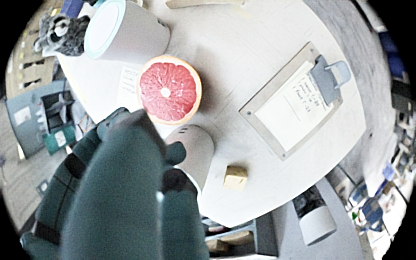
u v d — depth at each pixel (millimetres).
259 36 144
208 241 1471
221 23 145
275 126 193
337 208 648
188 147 168
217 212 354
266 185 271
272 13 114
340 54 100
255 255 718
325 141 191
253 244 1232
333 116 164
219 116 221
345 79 95
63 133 1457
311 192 574
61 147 1437
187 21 151
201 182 149
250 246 1236
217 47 168
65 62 211
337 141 181
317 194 537
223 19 141
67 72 231
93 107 272
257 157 242
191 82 156
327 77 123
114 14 62
